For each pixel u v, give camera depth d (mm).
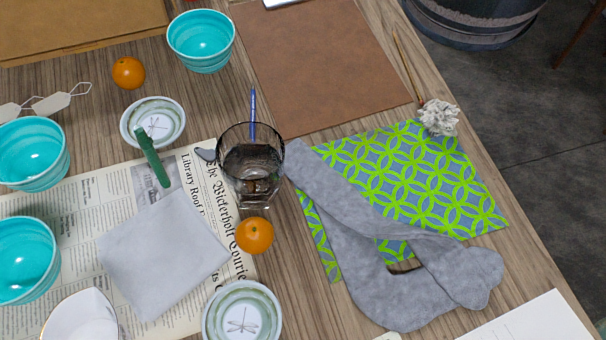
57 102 723
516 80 1896
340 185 637
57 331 487
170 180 658
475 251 604
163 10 745
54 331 483
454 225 628
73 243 609
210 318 548
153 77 754
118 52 779
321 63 772
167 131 691
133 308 565
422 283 580
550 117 1804
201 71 722
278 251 608
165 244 605
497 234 626
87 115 713
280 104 727
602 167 1694
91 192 647
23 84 741
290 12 832
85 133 696
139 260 594
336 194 630
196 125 708
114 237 612
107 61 769
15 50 715
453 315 571
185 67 766
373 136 700
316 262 601
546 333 562
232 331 548
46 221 624
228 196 647
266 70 762
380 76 760
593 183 1659
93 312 503
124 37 781
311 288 584
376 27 820
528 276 598
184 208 629
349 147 689
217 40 765
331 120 713
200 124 709
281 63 771
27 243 581
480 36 1910
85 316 504
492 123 1785
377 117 721
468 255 585
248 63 773
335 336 556
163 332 555
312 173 654
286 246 611
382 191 653
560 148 1732
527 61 1949
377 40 801
